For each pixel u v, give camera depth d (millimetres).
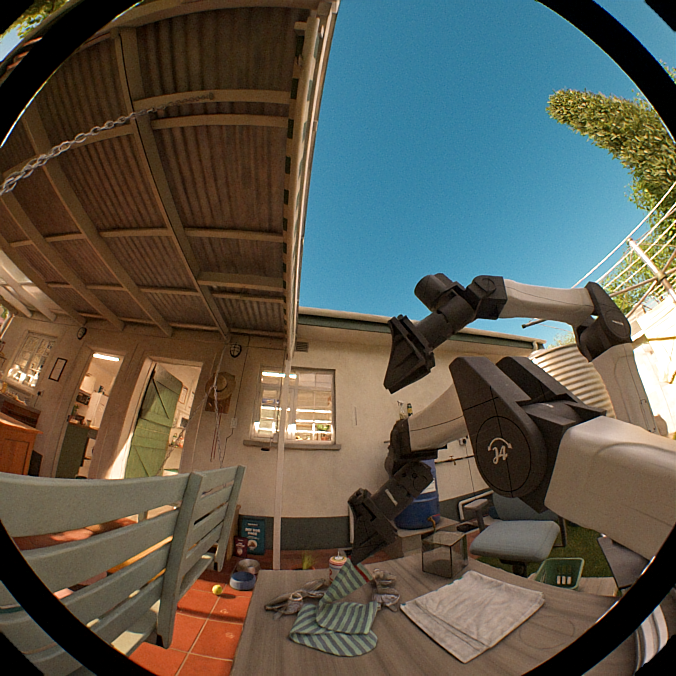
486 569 261
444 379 3041
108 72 329
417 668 82
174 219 1111
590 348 257
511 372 177
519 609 122
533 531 622
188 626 419
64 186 671
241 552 1319
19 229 783
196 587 755
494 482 115
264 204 1205
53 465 1265
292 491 1922
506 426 116
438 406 242
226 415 2189
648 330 873
